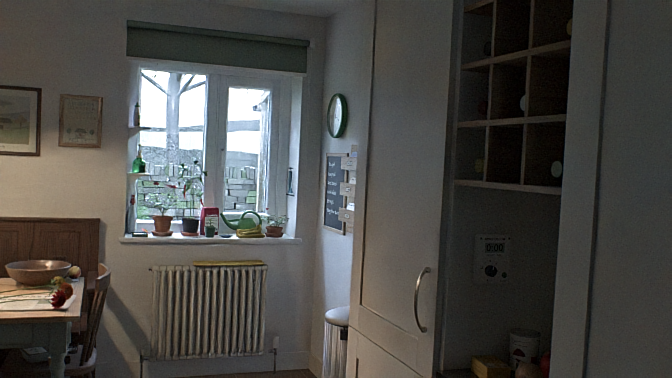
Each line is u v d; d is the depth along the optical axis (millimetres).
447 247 1660
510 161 1528
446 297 1656
